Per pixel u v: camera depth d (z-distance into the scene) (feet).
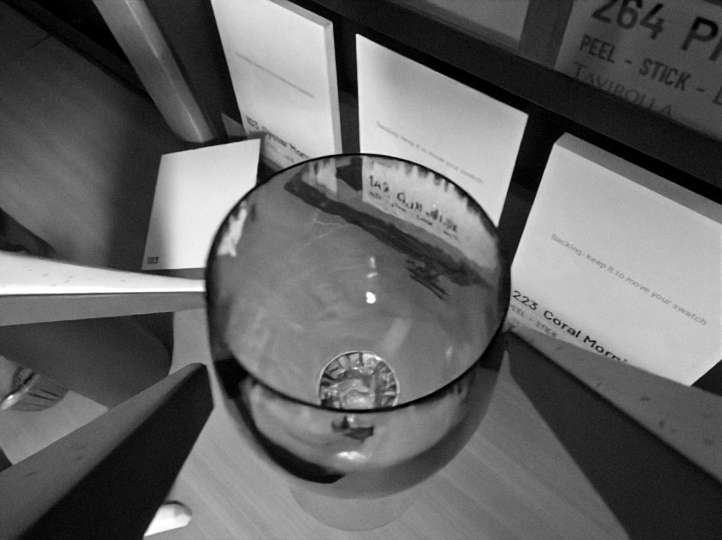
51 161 2.064
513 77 0.757
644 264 1.002
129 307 0.565
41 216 1.922
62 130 2.151
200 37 1.554
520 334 0.363
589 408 0.247
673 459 0.181
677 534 0.183
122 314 0.577
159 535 1.329
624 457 0.217
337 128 1.477
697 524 0.170
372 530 1.284
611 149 1.084
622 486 0.221
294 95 1.485
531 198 1.179
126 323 1.336
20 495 0.195
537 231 1.144
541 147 1.218
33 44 2.483
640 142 0.688
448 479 1.325
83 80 2.304
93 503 0.211
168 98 1.741
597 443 0.242
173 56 1.564
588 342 1.263
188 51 1.549
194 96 1.691
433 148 1.265
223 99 1.745
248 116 1.756
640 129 0.676
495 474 1.319
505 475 1.316
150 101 2.142
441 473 1.334
